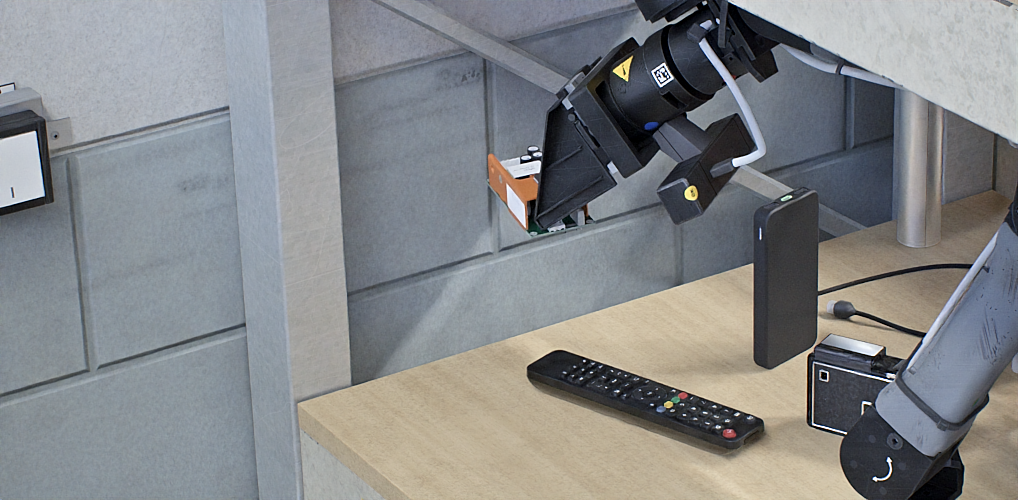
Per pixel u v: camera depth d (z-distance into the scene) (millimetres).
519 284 2778
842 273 2741
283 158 2464
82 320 2545
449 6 2634
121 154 2510
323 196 2497
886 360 2437
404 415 2524
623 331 2651
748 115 2131
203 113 2539
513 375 2583
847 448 2173
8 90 2433
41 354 2535
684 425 2447
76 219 2509
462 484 2416
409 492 2407
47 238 2500
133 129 2509
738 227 2895
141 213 2540
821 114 2902
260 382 2598
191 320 2602
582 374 2532
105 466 2606
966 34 1636
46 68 2447
